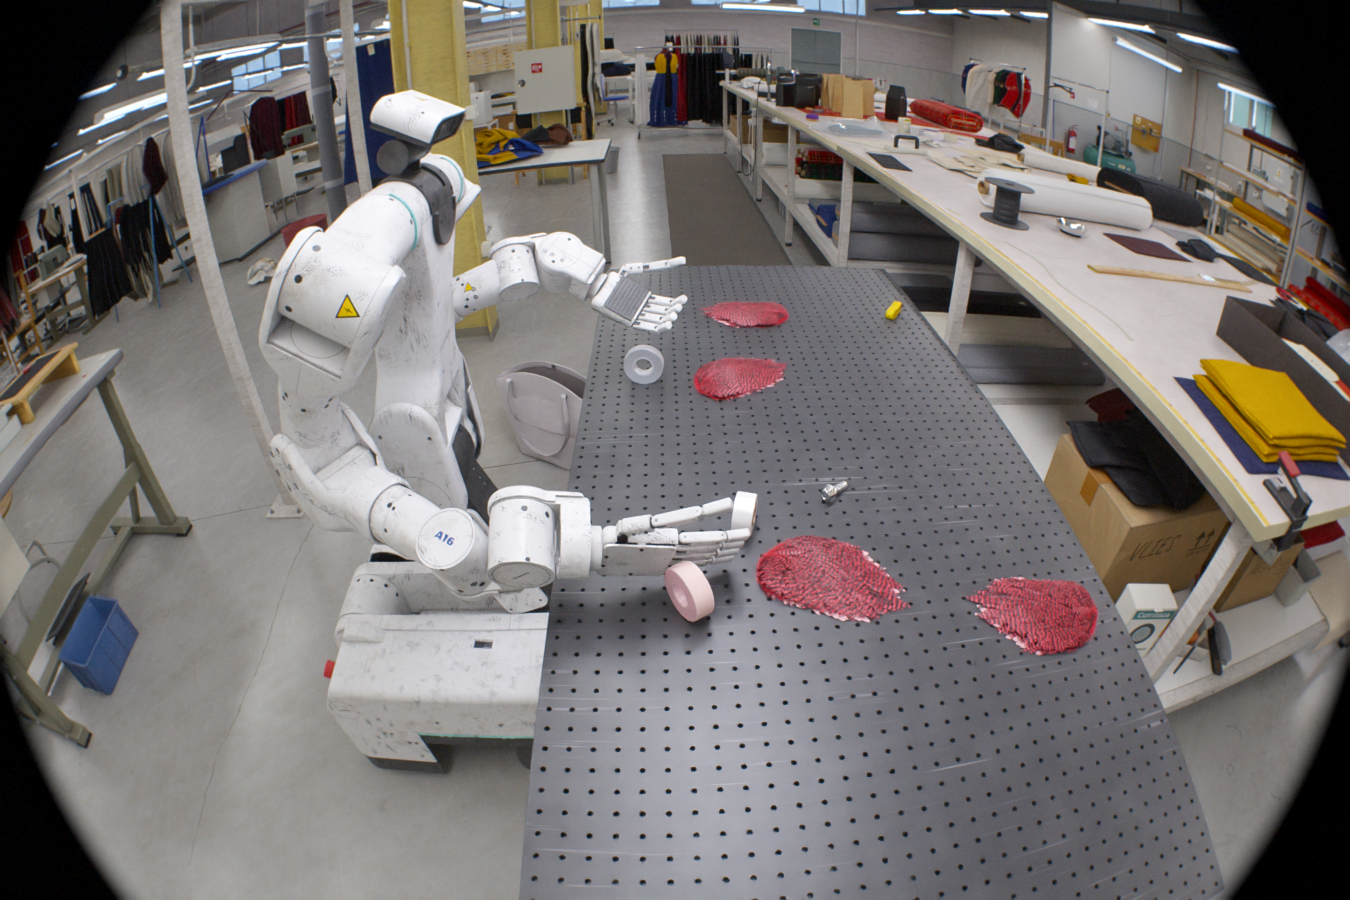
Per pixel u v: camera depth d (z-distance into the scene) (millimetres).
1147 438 1130
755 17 14619
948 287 2682
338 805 1184
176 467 2257
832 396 1139
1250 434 696
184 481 2172
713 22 14724
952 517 878
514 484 2113
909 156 2375
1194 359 947
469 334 3018
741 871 506
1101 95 6861
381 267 608
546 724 641
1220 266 1622
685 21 14689
